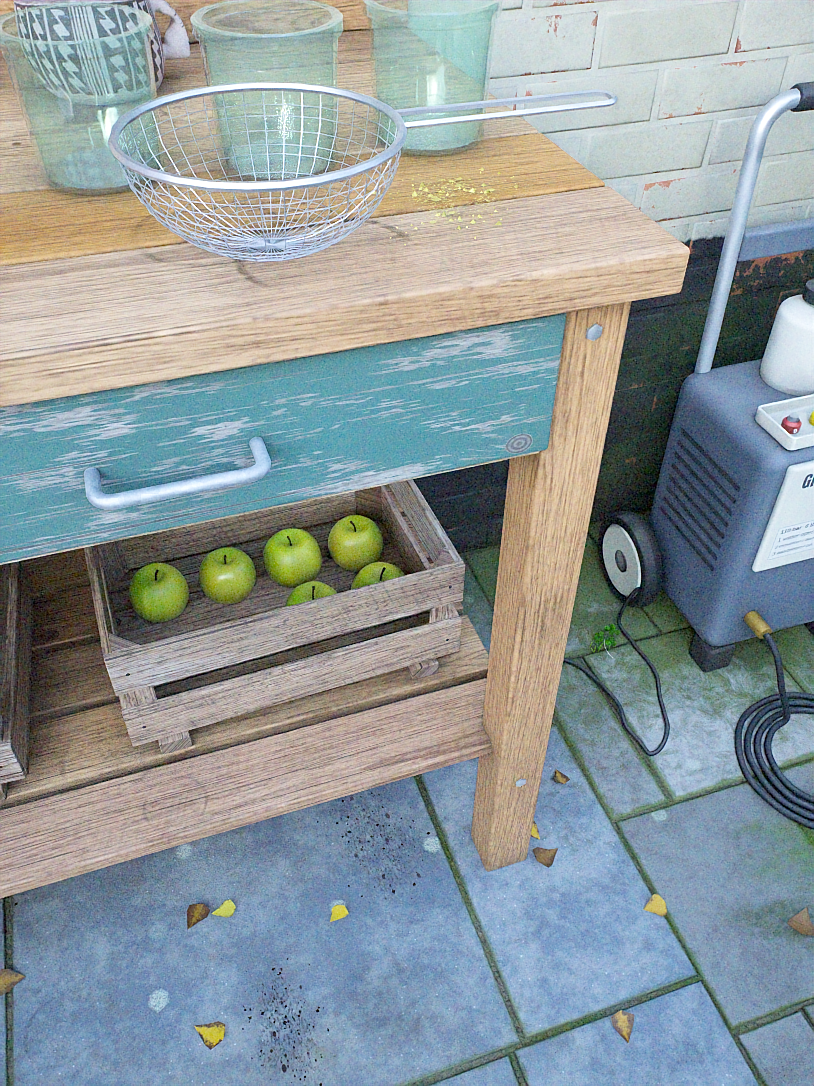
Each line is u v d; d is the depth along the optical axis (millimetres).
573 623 1564
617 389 1550
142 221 658
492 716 1045
